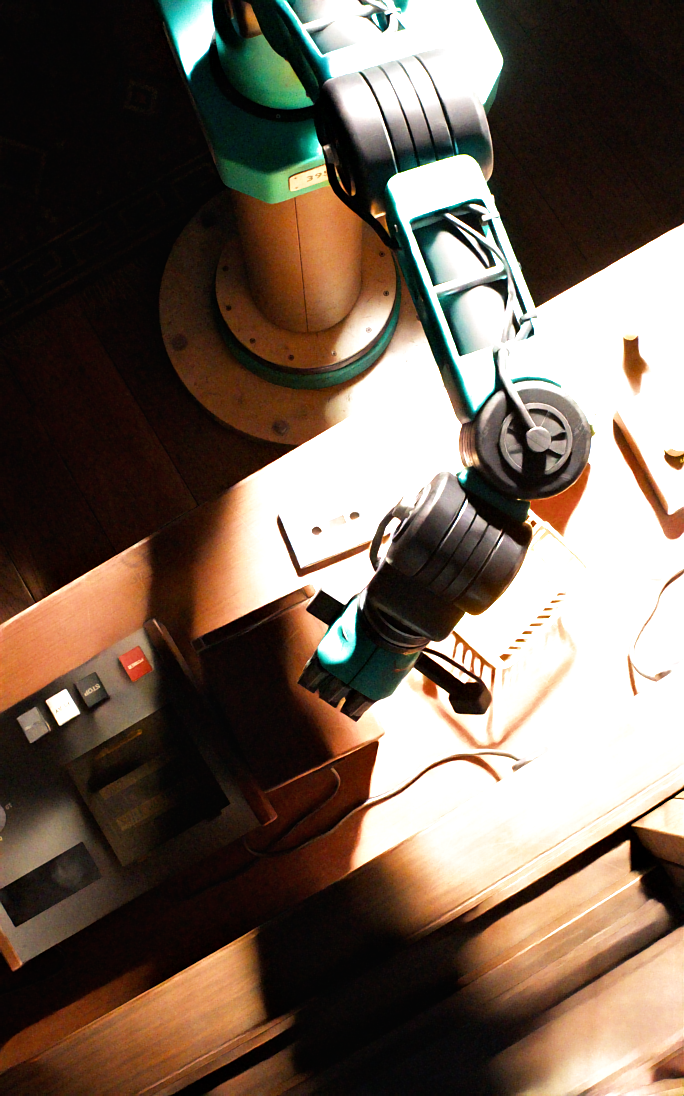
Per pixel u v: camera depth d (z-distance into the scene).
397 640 0.948
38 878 1.329
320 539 1.441
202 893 1.398
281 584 1.447
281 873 1.403
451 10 1.382
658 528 1.449
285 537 1.454
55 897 1.326
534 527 1.388
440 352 0.923
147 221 2.302
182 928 1.396
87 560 2.224
